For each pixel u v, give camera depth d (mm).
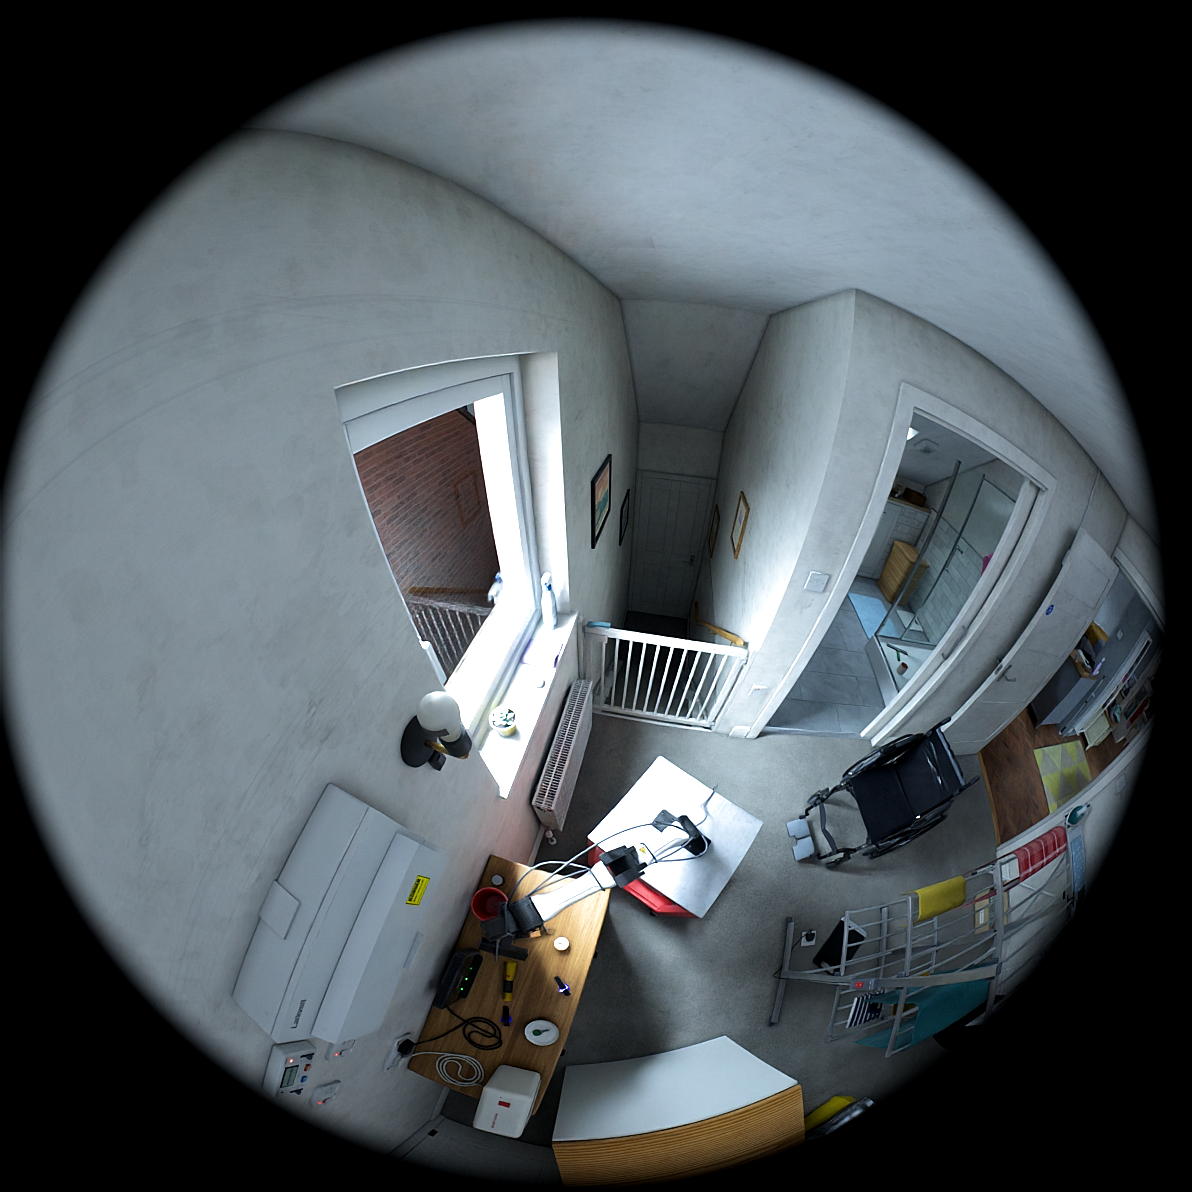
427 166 180
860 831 1353
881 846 971
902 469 2460
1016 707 1026
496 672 1159
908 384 617
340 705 358
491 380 791
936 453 1874
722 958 997
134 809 78
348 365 272
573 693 1688
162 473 118
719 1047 535
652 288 1187
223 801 179
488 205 342
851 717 1983
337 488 315
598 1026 770
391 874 306
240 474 194
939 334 452
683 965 1003
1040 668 800
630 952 1090
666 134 138
